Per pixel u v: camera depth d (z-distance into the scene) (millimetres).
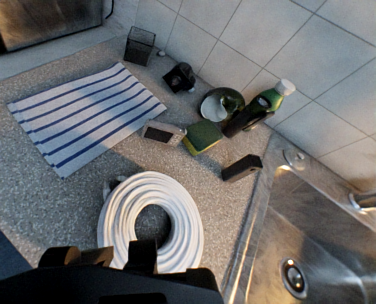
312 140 532
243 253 339
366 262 514
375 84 393
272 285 475
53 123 380
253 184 438
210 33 533
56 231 284
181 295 79
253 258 339
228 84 588
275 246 537
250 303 440
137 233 313
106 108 440
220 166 442
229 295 295
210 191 396
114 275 84
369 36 361
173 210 301
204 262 316
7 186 300
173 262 258
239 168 374
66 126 384
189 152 440
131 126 431
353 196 491
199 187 395
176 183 330
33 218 286
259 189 430
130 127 428
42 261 126
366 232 470
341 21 371
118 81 505
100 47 579
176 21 573
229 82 582
